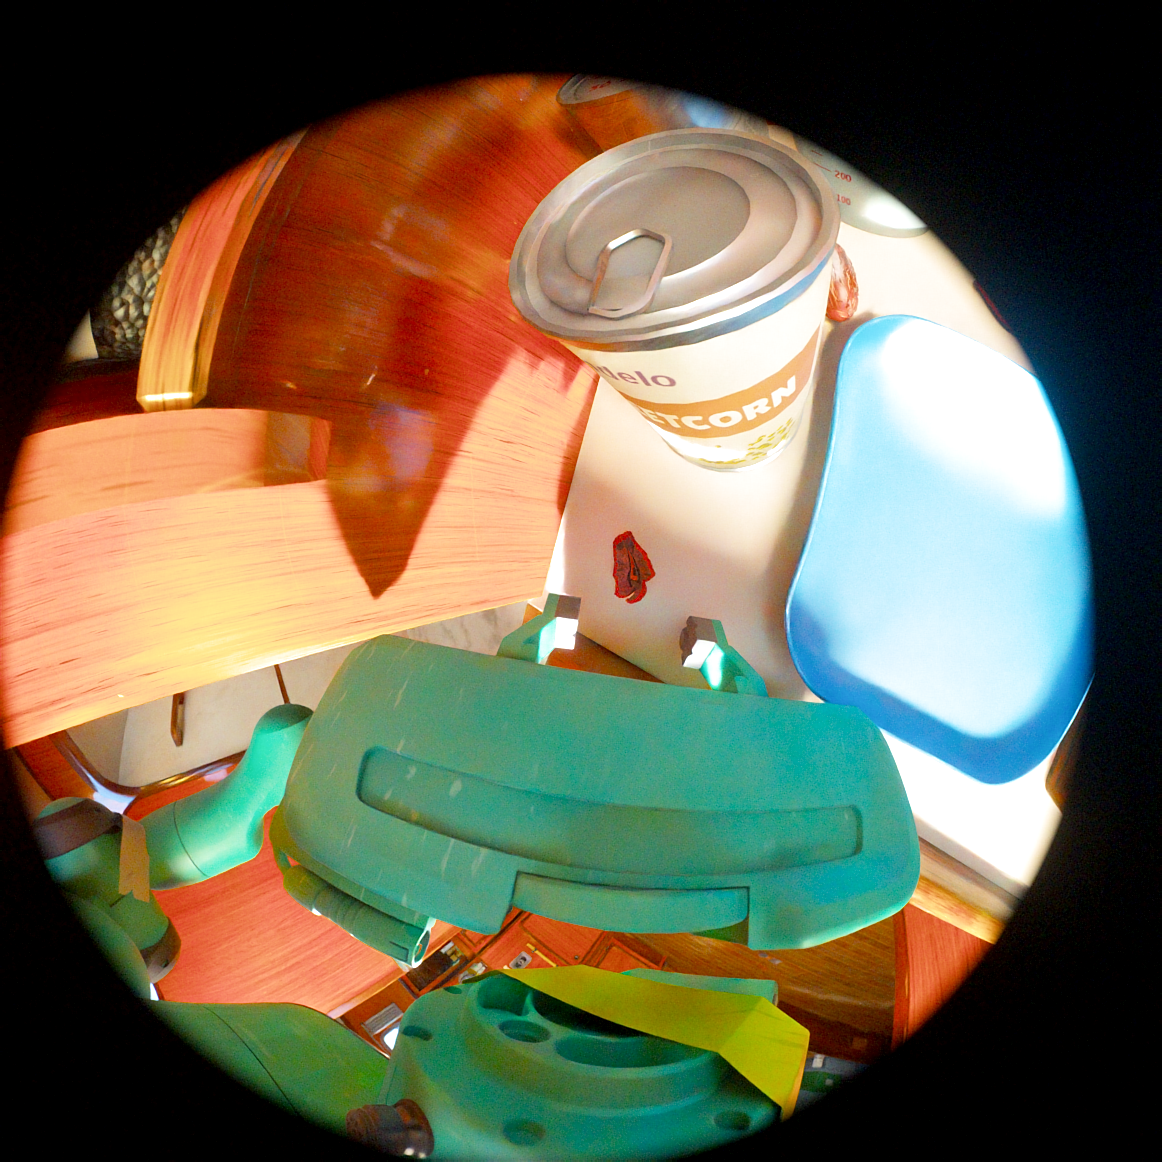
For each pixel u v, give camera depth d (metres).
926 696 0.069
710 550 0.132
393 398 0.076
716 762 0.066
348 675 0.082
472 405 0.099
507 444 0.122
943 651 0.063
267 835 0.456
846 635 0.096
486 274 0.066
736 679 0.094
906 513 0.067
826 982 0.555
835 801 0.053
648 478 0.143
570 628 0.120
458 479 0.113
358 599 0.104
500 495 0.135
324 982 0.253
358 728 0.070
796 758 0.064
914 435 0.054
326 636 0.098
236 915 0.265
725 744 0.069
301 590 0.084
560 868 0.050
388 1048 0.530
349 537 0.090
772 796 0.058
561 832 0.058
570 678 0.086
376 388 0.070
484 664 0.088
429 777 0.065
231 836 0.187
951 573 0.056
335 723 0.070
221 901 0.267
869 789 0.052
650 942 1.421
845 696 0.093
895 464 0.064
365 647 0.091
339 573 0.093
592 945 1.400
